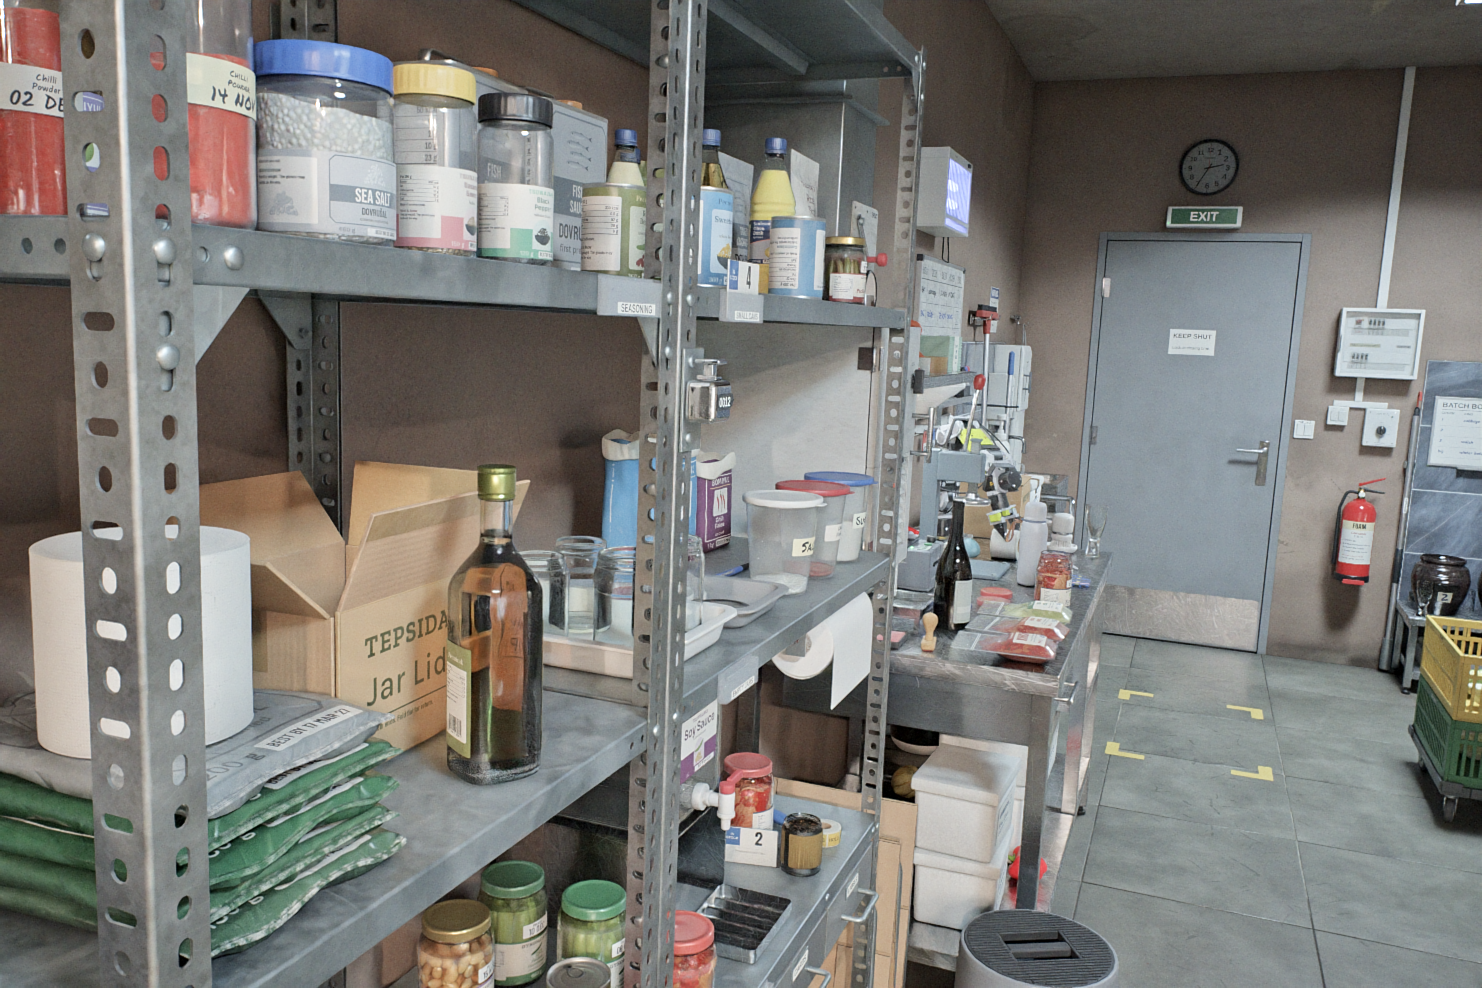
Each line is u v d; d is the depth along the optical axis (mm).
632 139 1600
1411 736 4324
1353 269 5504
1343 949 2996
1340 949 2995
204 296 580
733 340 2116
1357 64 5307
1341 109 5443
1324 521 5680
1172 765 4256
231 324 1180
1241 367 5736
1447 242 5351
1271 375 5691
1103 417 6007
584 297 930
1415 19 4560
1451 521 5471
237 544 737
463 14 1488
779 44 1824
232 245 590
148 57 533
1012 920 2249
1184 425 5866
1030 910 2292
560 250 1464
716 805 1647
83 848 680
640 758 1168
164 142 545
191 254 566
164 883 586
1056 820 3237
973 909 2596
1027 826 2371
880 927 2229
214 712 719
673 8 1025
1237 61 5343
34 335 983
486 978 1395
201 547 723
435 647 1037
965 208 4063
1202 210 5614
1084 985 2038
